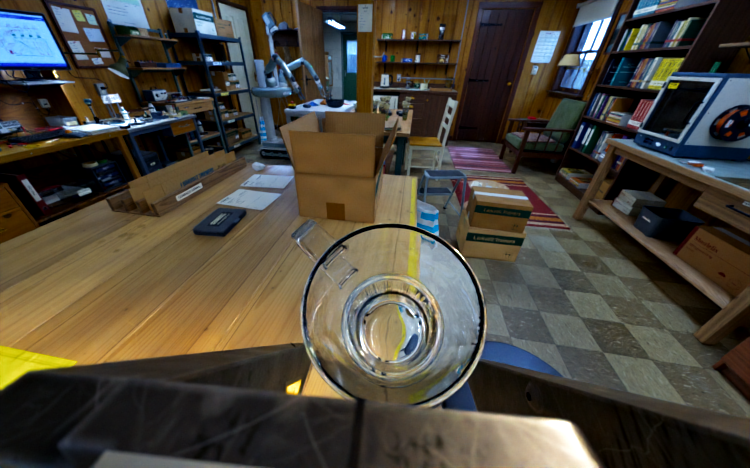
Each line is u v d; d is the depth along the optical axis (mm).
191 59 3558
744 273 1381
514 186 3222
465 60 4464
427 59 4551
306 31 4090
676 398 1170
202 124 3871
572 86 3931
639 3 2452
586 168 3276
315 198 652
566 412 59
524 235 1838
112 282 472
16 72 2020
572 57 3176
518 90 4558
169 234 606
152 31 2939
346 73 8172
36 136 1774
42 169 2085
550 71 4340
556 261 1988
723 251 1476
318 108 3296
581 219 2540
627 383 1222
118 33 2590
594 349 1367
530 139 3478
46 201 1949
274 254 551
